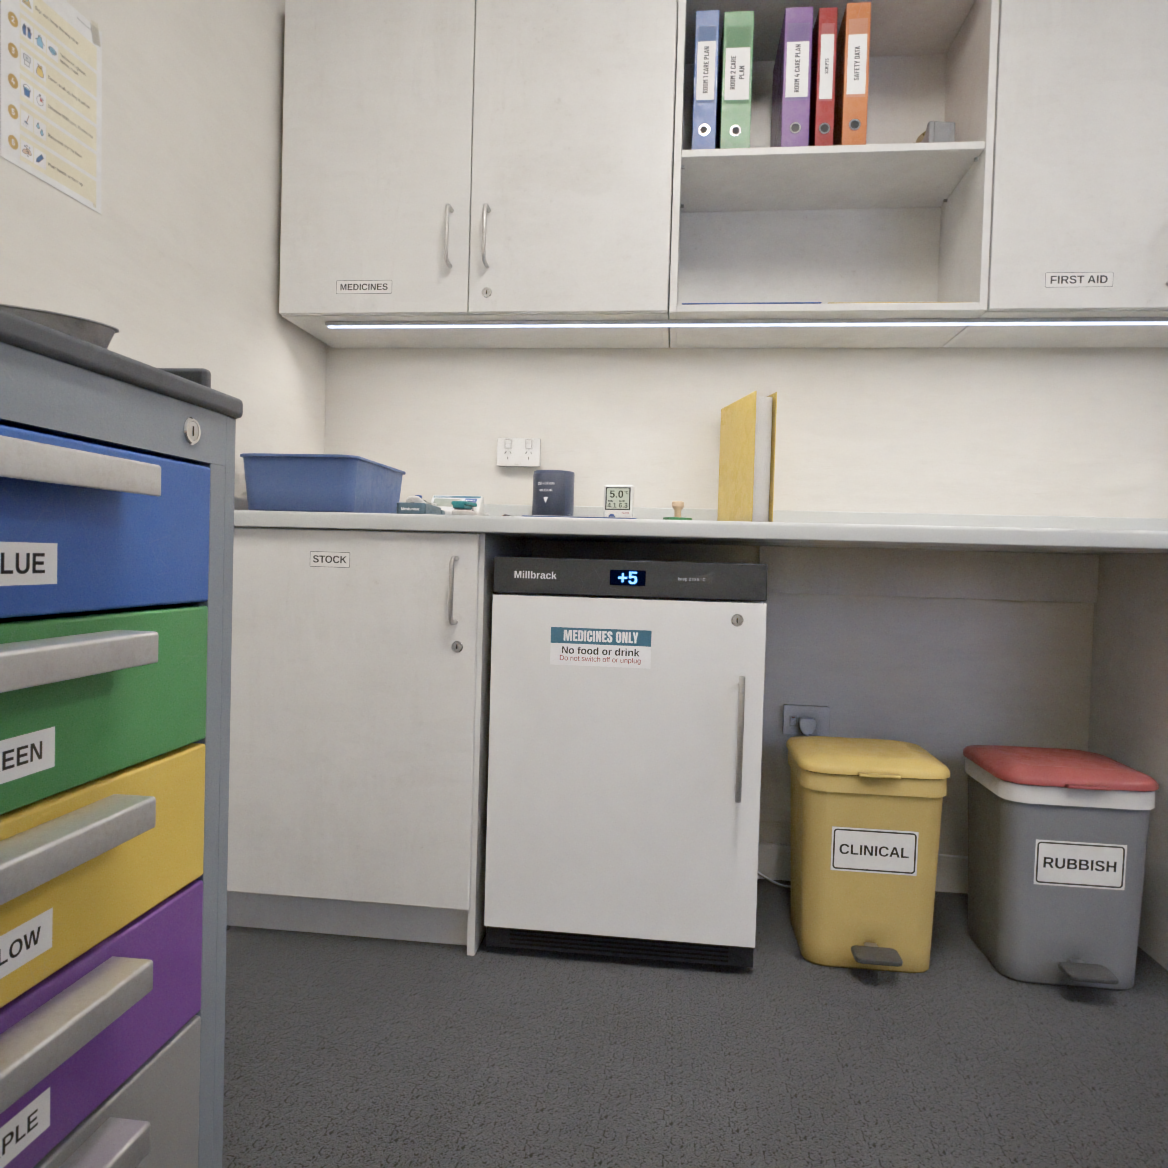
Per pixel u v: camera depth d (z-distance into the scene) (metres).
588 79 1.889
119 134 1.443
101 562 0.624
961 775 2.134
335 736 1.719
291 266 1.980
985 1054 1.417
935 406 2.123
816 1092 1.302
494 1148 1.158
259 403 1.951
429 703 1.694
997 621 2.116
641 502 2.216
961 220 1.937
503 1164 1.128
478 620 1.699
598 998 1.563
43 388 0.564
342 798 1.720
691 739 1.641
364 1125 1.197
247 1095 1.256
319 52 1.961
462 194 1.929
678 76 1.866
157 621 0.693
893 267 2.111
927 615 2.136
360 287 1.961
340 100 1.958
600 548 2.231
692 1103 1.267
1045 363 2.090
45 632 0.570
